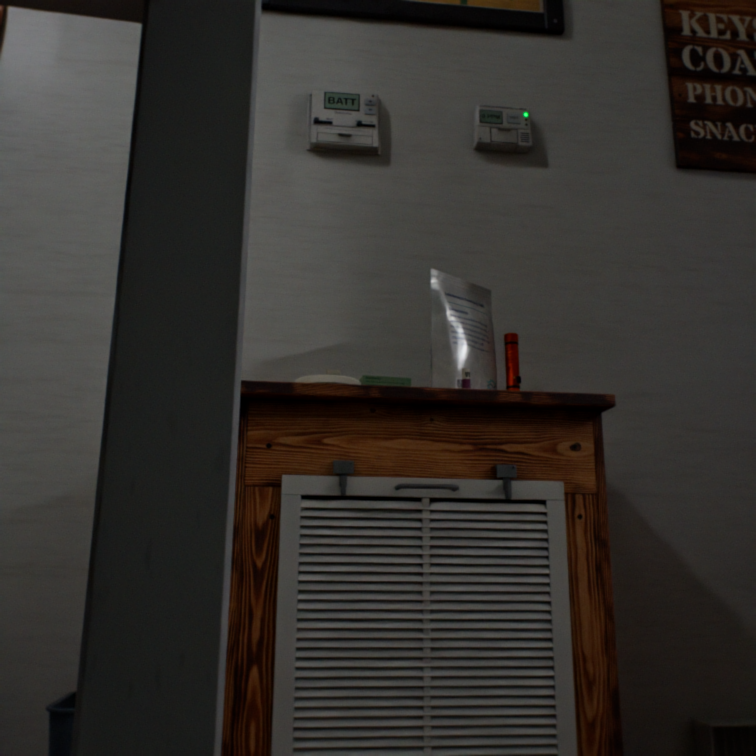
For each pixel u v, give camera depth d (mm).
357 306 1630
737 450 1652
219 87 224
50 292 1560
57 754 1163
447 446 1303
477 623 1234
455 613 1234
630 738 1482
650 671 1517
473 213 1716
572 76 1835
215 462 198
